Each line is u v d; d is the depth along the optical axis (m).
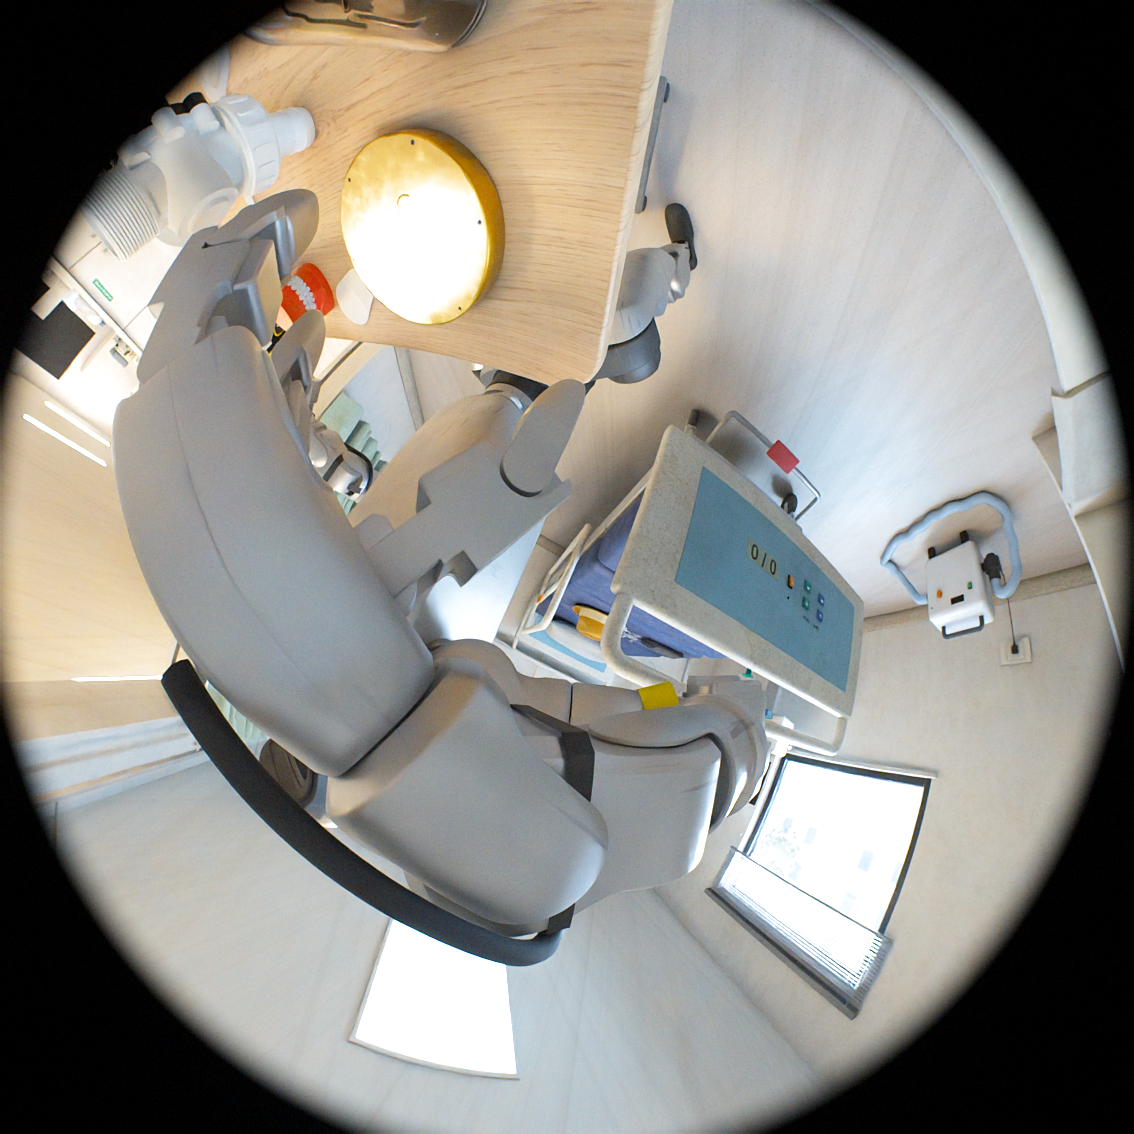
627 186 0.083
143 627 0.756
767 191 0.310
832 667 0.571
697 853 0.058
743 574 0.559
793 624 0.565
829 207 0.250
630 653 2.189
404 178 0.084
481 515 0.070
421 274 0.151
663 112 0.244
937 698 0.653
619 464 1.586
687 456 0.603
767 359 0.726
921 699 0.753
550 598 1.822
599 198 0.094
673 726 0.082
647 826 0.057
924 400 0.411
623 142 0.063
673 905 1.429
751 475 1.176
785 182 0.266
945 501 0.536
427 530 0.063
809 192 0.251
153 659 0.714
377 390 1.380
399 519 0.217
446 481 0.068
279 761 0.173
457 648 0.197
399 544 0.060
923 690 0.762
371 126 0.056
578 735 0.061
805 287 0.463
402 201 0.098
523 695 0.179
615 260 0.125
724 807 0.079
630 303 0.276
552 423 0.087
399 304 0.181
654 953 0.897
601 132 0.060
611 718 0.091
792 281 0.474
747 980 0.525
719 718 0.109
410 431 1.962
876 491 0.784
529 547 0.299
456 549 0.066
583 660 2.539
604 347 0.188
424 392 1.740
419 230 0.118
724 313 0.684
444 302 0.171
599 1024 0.390
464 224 0.112
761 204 0.348
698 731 0.085
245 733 0.789
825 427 0.770
